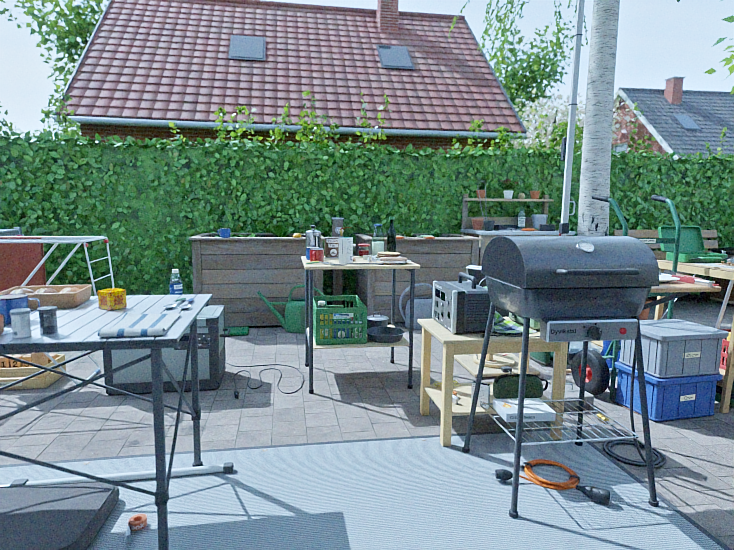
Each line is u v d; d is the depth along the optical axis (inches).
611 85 187.06
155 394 55.47
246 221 199.37
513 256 69.57
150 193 192.36
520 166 212.51
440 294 95.04
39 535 60.15
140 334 53.46
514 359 132.41
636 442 80.44
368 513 68.98
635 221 223.29
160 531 57.69
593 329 67.16
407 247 176.57
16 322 52.30
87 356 138.97
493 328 89.47
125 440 89.92
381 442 89.53
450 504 71.25
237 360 136.25
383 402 108.08
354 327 114.35
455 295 87.34
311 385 112.29
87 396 110.22
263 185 197.53
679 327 104.30
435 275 179.62
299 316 164.71
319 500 71.82
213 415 100.66
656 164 222.62
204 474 78.52
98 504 66.72
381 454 85.23
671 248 124.34
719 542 64.60
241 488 74.73
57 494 68.53
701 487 77.28
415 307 171.31
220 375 116.73
